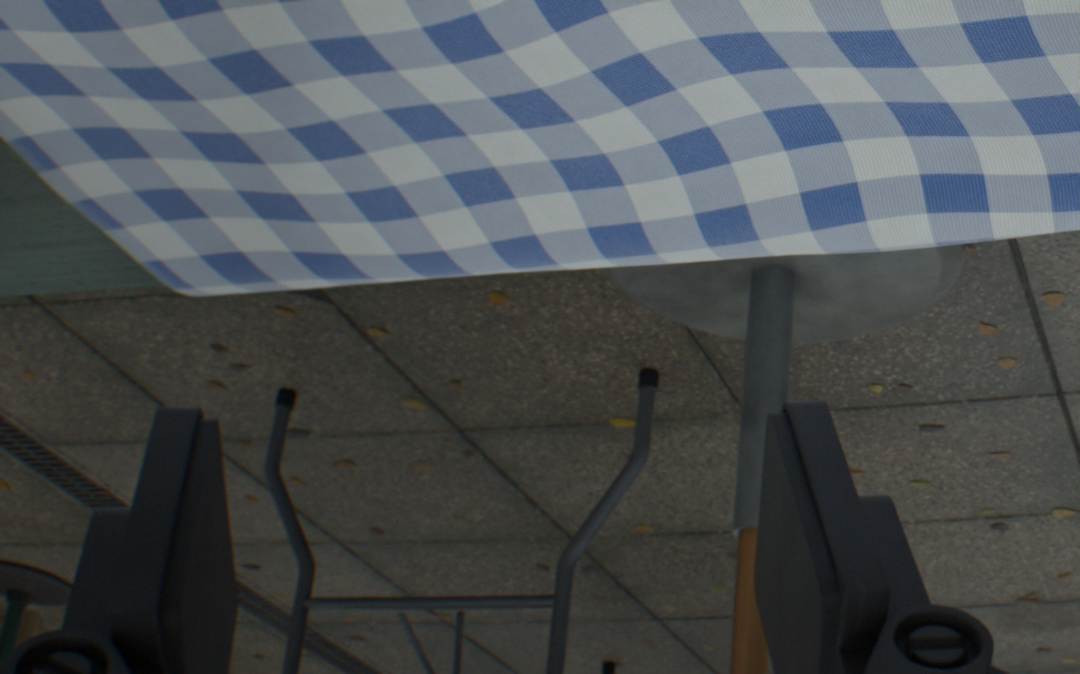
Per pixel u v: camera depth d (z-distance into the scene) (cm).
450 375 257.8
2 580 343.8
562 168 71.4
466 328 244.7
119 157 70.4
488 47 64.3
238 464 290.6
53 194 73.1
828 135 69.1
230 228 75.1
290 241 75.9
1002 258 228.4
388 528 314.1
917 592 19.3
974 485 293.8
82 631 15.5
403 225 75.1
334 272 77.6
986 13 63.1
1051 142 69.9
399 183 72.3
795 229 73.6
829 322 228.3
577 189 72.7
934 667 17.5
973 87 66.9
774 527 20.8
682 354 251.4
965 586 338.0
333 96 66.9
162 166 71.0
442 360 253.5
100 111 67.5
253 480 295.8
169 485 17.5
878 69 65.8
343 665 396.6
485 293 235.8
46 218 74.9
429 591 344.8
